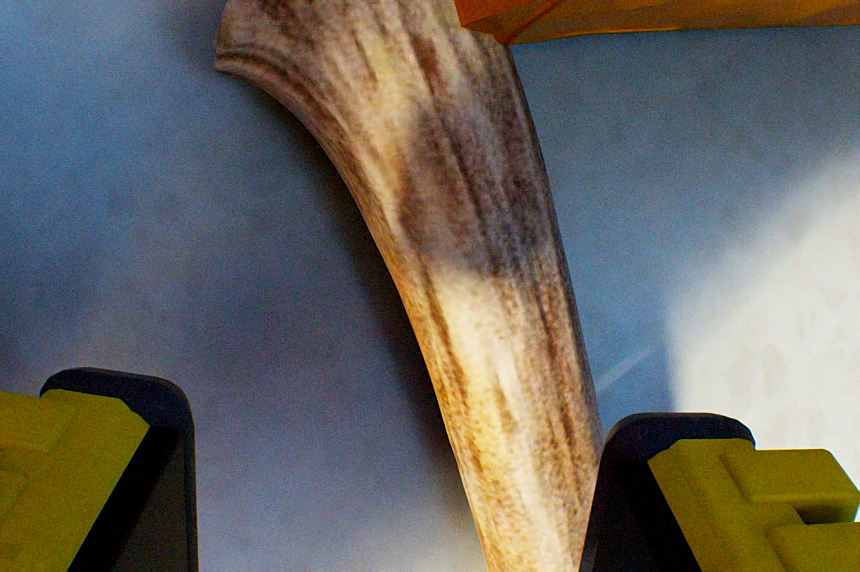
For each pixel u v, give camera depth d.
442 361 0.160
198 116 0.165
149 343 0.162
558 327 0.160
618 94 0.188
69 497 0.077
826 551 0.078
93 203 0.159
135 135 0.161
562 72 0.185
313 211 0.170
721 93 0.195
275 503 0.168
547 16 0.145
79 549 0.074
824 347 0.202
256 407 0.167
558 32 0.155
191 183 0.164
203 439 0.164
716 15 0.162
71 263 0.158
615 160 0.188
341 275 0.172
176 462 0.088
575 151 0.185
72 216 0.158
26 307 0.156
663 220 0.191
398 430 0.175
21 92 0.155
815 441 0.202
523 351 0.156
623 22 0.157
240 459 0.166
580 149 0.186
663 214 0.191
